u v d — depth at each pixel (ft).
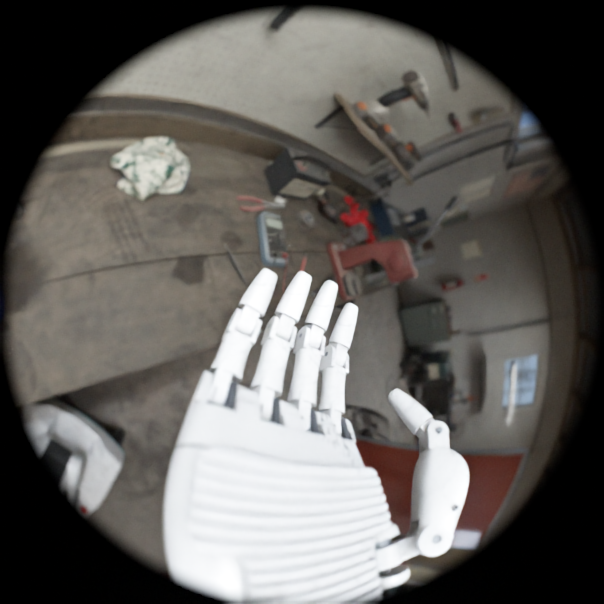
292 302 0.361
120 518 1.541
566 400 4.406
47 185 0.544
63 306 0.737
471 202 5.681
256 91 1.208
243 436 0.175
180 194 1.453
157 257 1.283
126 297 1.089
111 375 0.922
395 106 1.571
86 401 2.117
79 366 0.767
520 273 6.920
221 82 0.982
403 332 11.950
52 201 0.616
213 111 1.347
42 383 0.521
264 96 1.297
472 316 9.537
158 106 0.980
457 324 10.307
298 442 0.208
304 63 0.956
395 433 9.570
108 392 2.496
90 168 0.830
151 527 1.900
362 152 2.587
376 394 8.571
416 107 1.541
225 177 1.810
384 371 9.422
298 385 0.307
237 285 1.740
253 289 0.324
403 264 2.102
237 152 1.966
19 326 0.440
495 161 2.680
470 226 8.564
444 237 9.883
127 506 1.819
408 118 1.778
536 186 3.596
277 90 1.252
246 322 0.307
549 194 4.108
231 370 0.251
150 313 1.200
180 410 3.417
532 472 5.178
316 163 2.107
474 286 9.176
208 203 1.644
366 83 1.232
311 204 2.742
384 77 1.121
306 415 0.277
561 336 5.133
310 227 2.490
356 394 7.497
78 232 0.827
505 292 7.804
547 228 5.006
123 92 0.585
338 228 3.107
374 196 4.536
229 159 1.873
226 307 1.633
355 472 0.191
